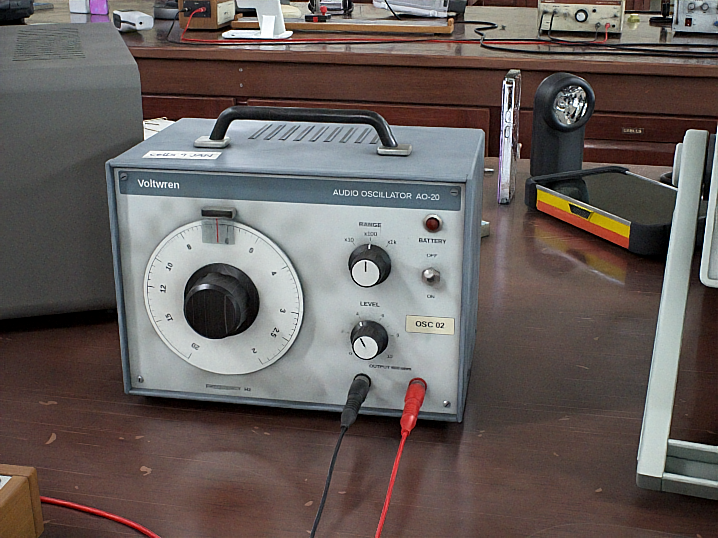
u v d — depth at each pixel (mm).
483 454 663
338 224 659
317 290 677
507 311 896
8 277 826
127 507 603
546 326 864
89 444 674
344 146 708
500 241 1080
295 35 2750
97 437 682
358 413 697
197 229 672
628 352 814
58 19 3144
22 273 828
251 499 612
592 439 682
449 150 698
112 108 806
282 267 671
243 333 692
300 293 675
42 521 567
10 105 783
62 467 646
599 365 791
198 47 2522
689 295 933
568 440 681
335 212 657
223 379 712
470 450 668
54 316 882
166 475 638
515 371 781
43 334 845
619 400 735
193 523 588
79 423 701
